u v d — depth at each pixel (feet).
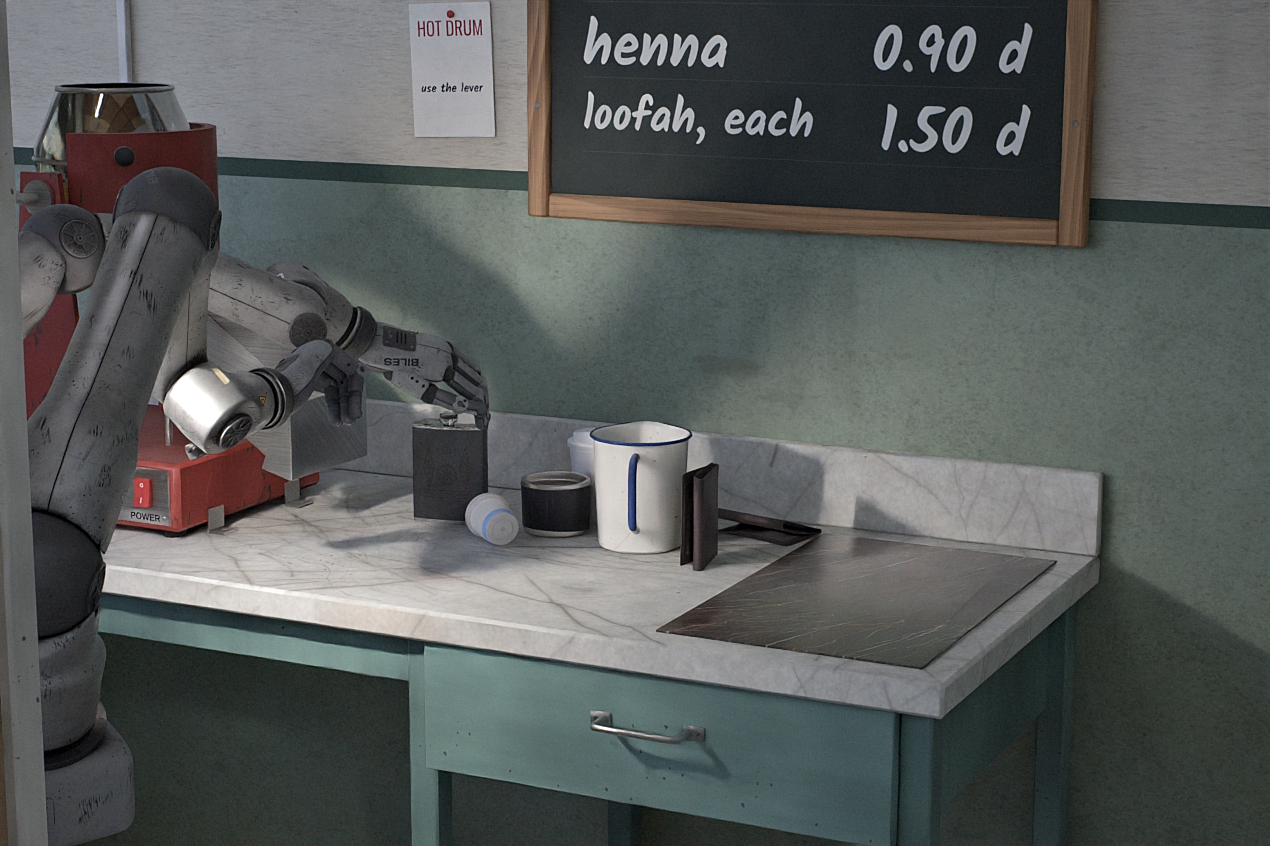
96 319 6.767
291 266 8.756
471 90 9.755
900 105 8.898
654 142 9.385
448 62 9.780
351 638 8.404
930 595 8.285
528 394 9.904
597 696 7.893
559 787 8.026
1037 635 8.718
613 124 9.452
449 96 9.807
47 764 6.555
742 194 9.254
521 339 9.872
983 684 8.150
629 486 8.664
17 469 5.125
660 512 8.847
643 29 9.319
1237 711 8.776
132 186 7.017
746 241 9.331
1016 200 8.762
